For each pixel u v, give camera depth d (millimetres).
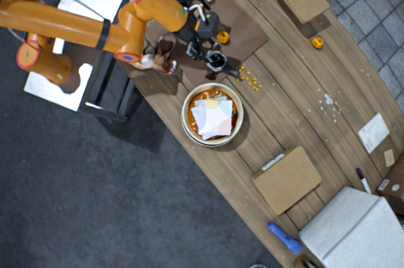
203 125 666
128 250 1537
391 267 548
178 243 1539
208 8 703
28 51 679
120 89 1564
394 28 1582
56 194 1545
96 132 1557
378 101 781
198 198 1546
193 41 641
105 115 1177
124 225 1541
